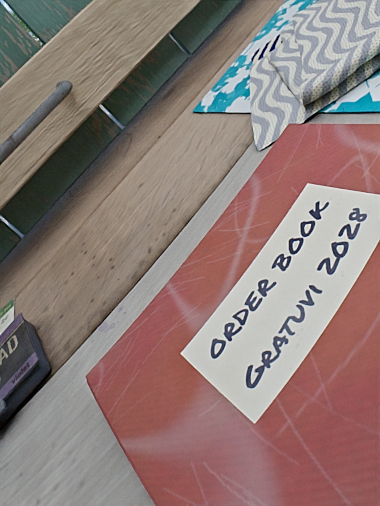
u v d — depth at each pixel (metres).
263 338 0.135
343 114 0.238
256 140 0.278
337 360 0.108
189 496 0.095
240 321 0.149
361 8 0.293
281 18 0.436
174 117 0.436
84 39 0.464
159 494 0.101
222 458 0.102
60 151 0.465
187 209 0.279
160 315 0.183
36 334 0.265
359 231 0.144
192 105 0.428
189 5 0.523
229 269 0.179
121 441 0.130
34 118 0.393
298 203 0.182
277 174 0.212
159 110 0.489
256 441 0.101
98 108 0.488
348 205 0.159
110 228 0.335
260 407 0.111
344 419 0.090
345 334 0.114
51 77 0.445
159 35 0.503
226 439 0.108
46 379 0.221
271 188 0.206
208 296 0.173
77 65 0.459
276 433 0.100
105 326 0.229
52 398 0.200
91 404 0.179
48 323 0.274
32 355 0.223
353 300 0.123
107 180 0.427
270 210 0.193
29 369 0.213
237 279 0.170
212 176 0.291
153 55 0.522
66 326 0.256
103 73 0.470
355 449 0.081
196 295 0.179
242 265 0.175
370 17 0.270
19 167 0.424
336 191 0.171
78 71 0.459
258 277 0.162
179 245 0.250
